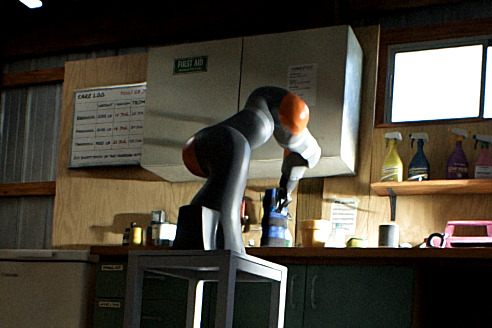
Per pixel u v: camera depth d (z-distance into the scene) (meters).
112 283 3.024
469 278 3.001
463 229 3.062
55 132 4.192
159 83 3.324
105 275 3.041
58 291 3.168
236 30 3.749
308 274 2.687
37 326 3.202
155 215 3.607
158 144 3.307
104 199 3.790
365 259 2.626
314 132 3.012
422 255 2.496
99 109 3.826
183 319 2.882
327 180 3.313
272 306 2.147
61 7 4.155
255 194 3.451
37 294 3.212
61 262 3.171
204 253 1.871
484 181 2.855
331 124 2.985
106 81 3.830
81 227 3.837
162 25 3.834
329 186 3.308
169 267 1.945
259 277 2.066
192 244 1.956
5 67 4.360
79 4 4.105
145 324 2.950
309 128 3.022
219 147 1.999
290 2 3.550
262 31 3.693
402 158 3.183
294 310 2.700
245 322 2.776
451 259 2.506
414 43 3.338
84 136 3.854
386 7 3.359
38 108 4.232
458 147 2.977
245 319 2.776
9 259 3.289
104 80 3.836
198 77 3.245
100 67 3.851
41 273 3.210
